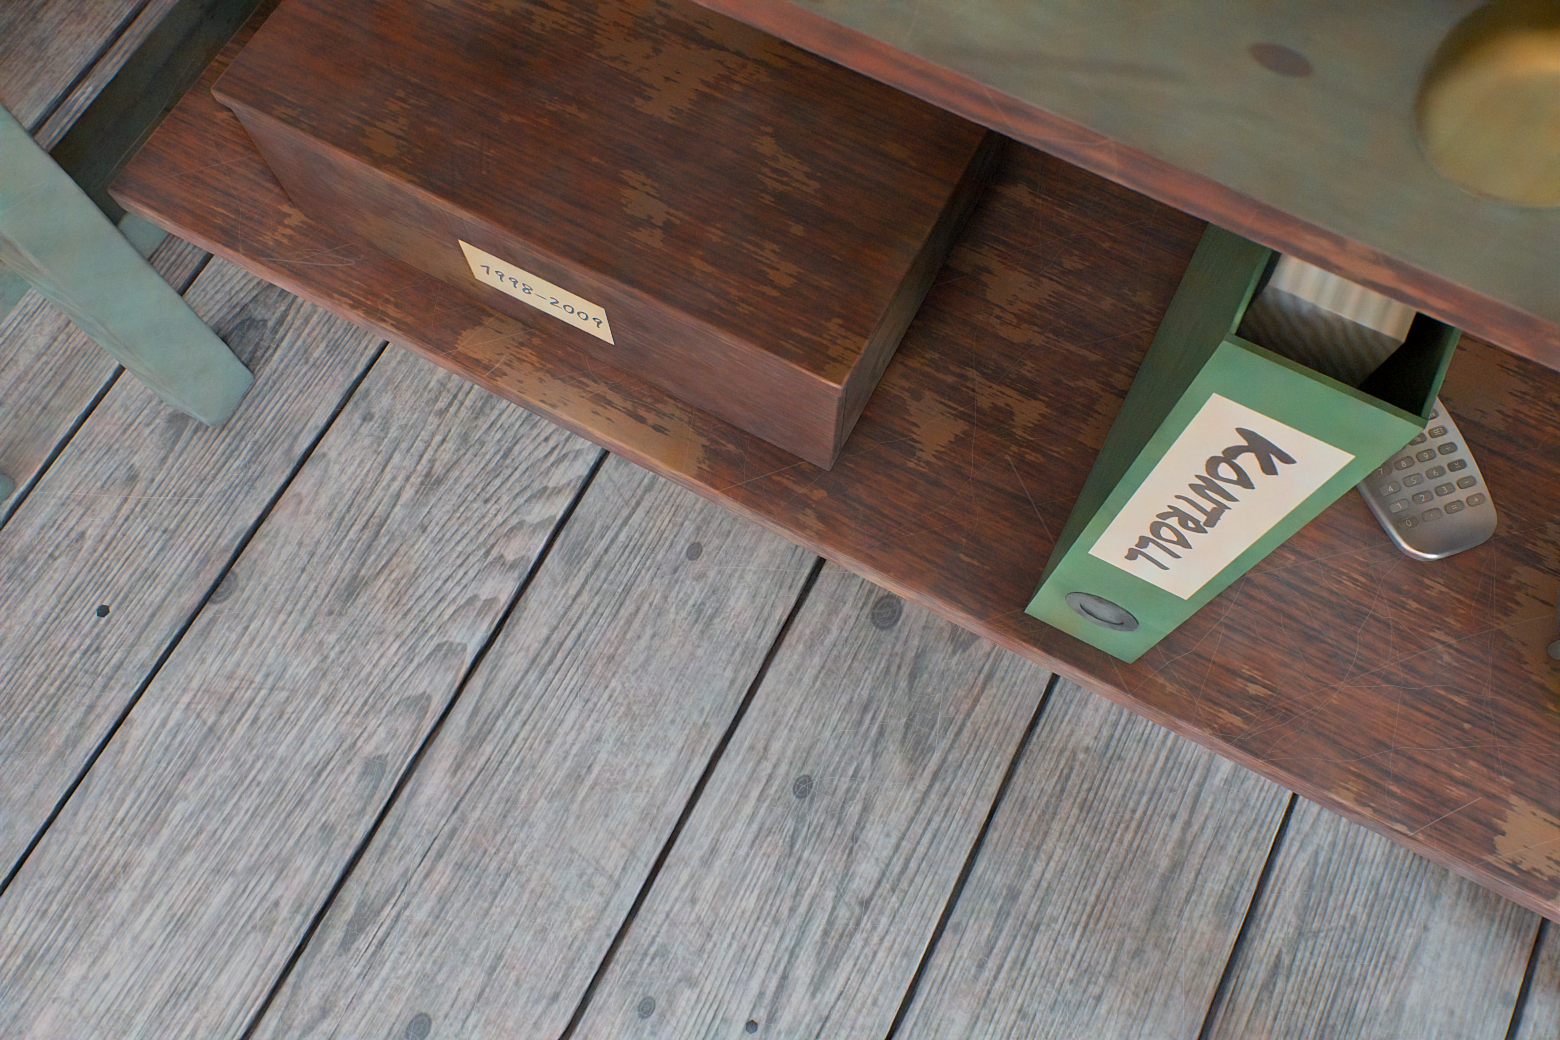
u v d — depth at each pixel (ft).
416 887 2.712
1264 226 0.647
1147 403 1.720
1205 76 0.552
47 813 2.768
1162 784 2.783
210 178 2.462
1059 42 0.576
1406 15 0.477
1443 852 2.029
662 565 2.957
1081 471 2.251
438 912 2.695
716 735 2.822
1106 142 0.649
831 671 2.869
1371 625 2.154
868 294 1.927
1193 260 2.299
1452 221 0.556
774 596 2.931
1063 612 2.068
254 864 2.727
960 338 2.341
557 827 2.755
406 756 2.805
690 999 2.633
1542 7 0.383
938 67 0.662
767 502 2.232
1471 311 0.627
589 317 2.146
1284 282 1.237
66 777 2.792
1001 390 2.305
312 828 2.752
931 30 0.611
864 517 2.222
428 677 2.865
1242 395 1.253
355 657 2.881
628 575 2.949
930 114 2.039
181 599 2.930
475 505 3.006
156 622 2.911
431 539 2.977
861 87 2.057
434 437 3.066
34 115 3.389
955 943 2.672
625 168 2.005
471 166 2.007
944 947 2.669
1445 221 0.558
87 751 2.811
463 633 2.900
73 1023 2.619
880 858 2.729
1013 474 2.249
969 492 2.238
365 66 2.073
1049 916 2.690
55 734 2.824
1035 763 2.799
